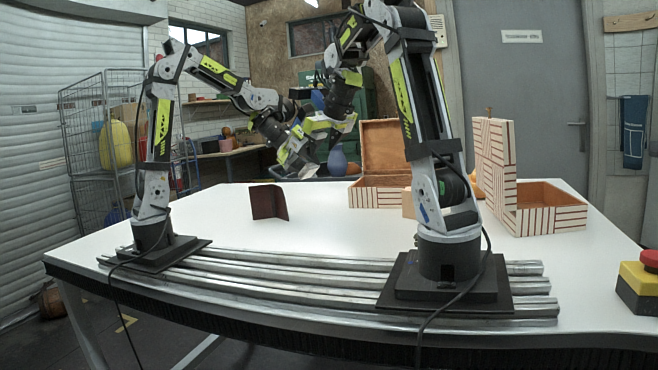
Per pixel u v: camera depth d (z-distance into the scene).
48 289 2.026
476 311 0.411
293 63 5.126
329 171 1.767
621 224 1.735
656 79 1.490
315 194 1.297
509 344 0.384
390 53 0.516
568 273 0.514
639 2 1.453
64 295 0.859
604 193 1.738
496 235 0.734
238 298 0.564
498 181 0.725
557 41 1.704
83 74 2.558
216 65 0.761
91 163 2.709
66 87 2.187
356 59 0.710
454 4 1.865
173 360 1.668
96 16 2.533
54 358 1.592
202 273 0.618
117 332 1.904
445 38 1.844
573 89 1.737
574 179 1.851
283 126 0.895
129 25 3.011
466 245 0.452
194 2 4.025
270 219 1.034
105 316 2.092
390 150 1.206
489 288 0.432
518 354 0.375
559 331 0.378
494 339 0.401
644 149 1.597
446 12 1.836
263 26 5.140
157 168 0.688
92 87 2.567
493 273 0.470
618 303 0.398
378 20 0.520
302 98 0.811
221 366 1.635
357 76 0.755
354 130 4.386
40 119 2.186
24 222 2.064
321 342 0.472
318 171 1.898
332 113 0.795
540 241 0.664
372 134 1.216
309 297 0.512
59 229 2.361
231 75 0.793
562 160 1.856
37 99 2.150
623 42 1.516
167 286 0.629
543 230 0.690
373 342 0.441
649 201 1.596
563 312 0.414
